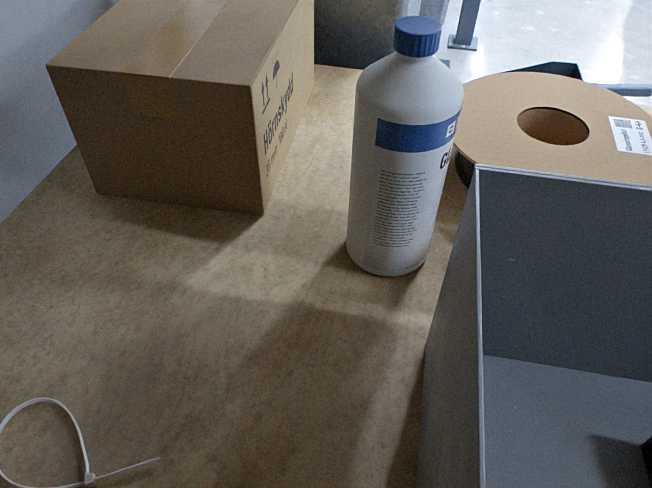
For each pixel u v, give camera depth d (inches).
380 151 16.16
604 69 46.61
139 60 19.24
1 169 24.05
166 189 22.49
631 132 22.73
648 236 12.91
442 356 13.23
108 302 19.28
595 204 12.52
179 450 15.48
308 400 16.67
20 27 23.71
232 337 18.29
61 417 16.14
